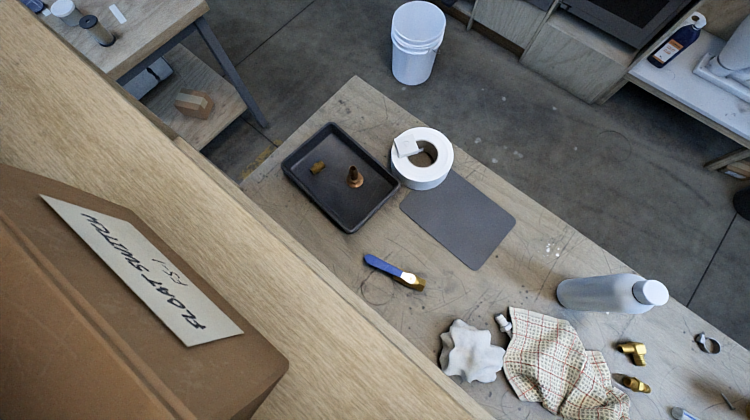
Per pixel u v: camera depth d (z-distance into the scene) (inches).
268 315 6.54
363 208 28.65
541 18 65.63
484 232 27.74
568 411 22.64
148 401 2.95
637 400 23.73
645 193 66.15
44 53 8.78
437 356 24.87
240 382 4.14
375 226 28.23
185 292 5.29
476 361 22.73
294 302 6.61
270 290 6.70
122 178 7.56
